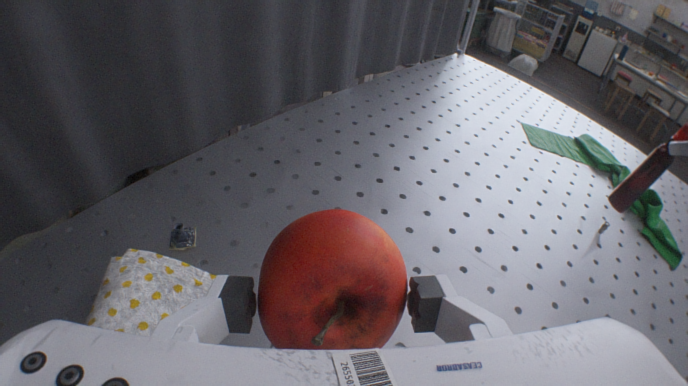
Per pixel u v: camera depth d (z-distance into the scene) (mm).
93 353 64
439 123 713
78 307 317
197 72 474
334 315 118
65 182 391
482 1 6440
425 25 895
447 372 68
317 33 637
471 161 621
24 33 242
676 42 3878
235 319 111
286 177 529
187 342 76
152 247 400
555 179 619
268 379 66
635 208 585
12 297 299
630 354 63
